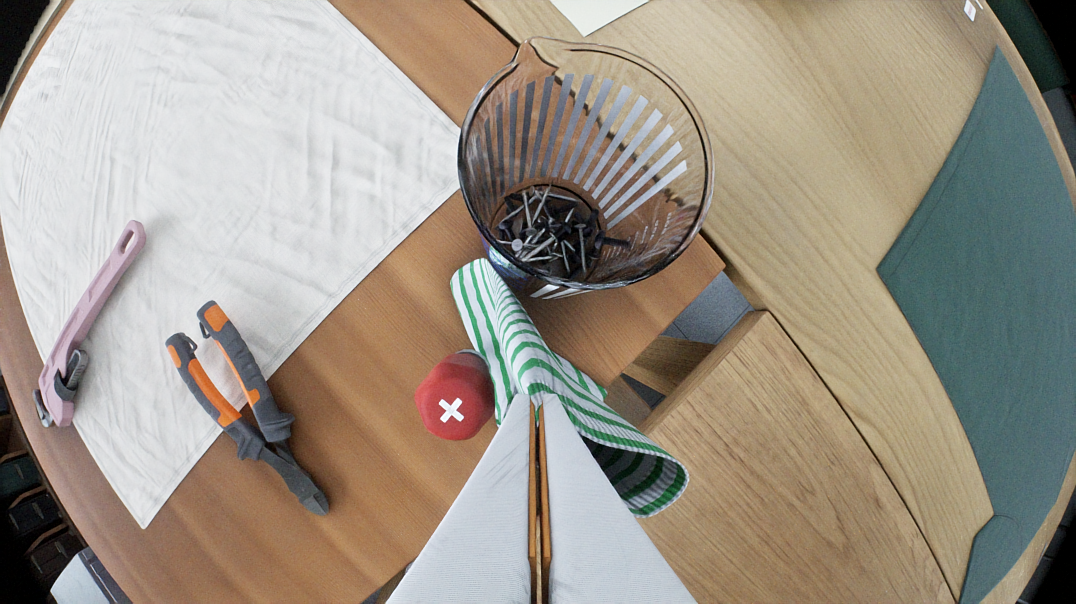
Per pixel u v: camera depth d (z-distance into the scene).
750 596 0.380
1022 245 0.406
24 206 0.331
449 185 0.365
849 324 0.388
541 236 0.350
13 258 0.329
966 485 0.400
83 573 0.387
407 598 0.059
